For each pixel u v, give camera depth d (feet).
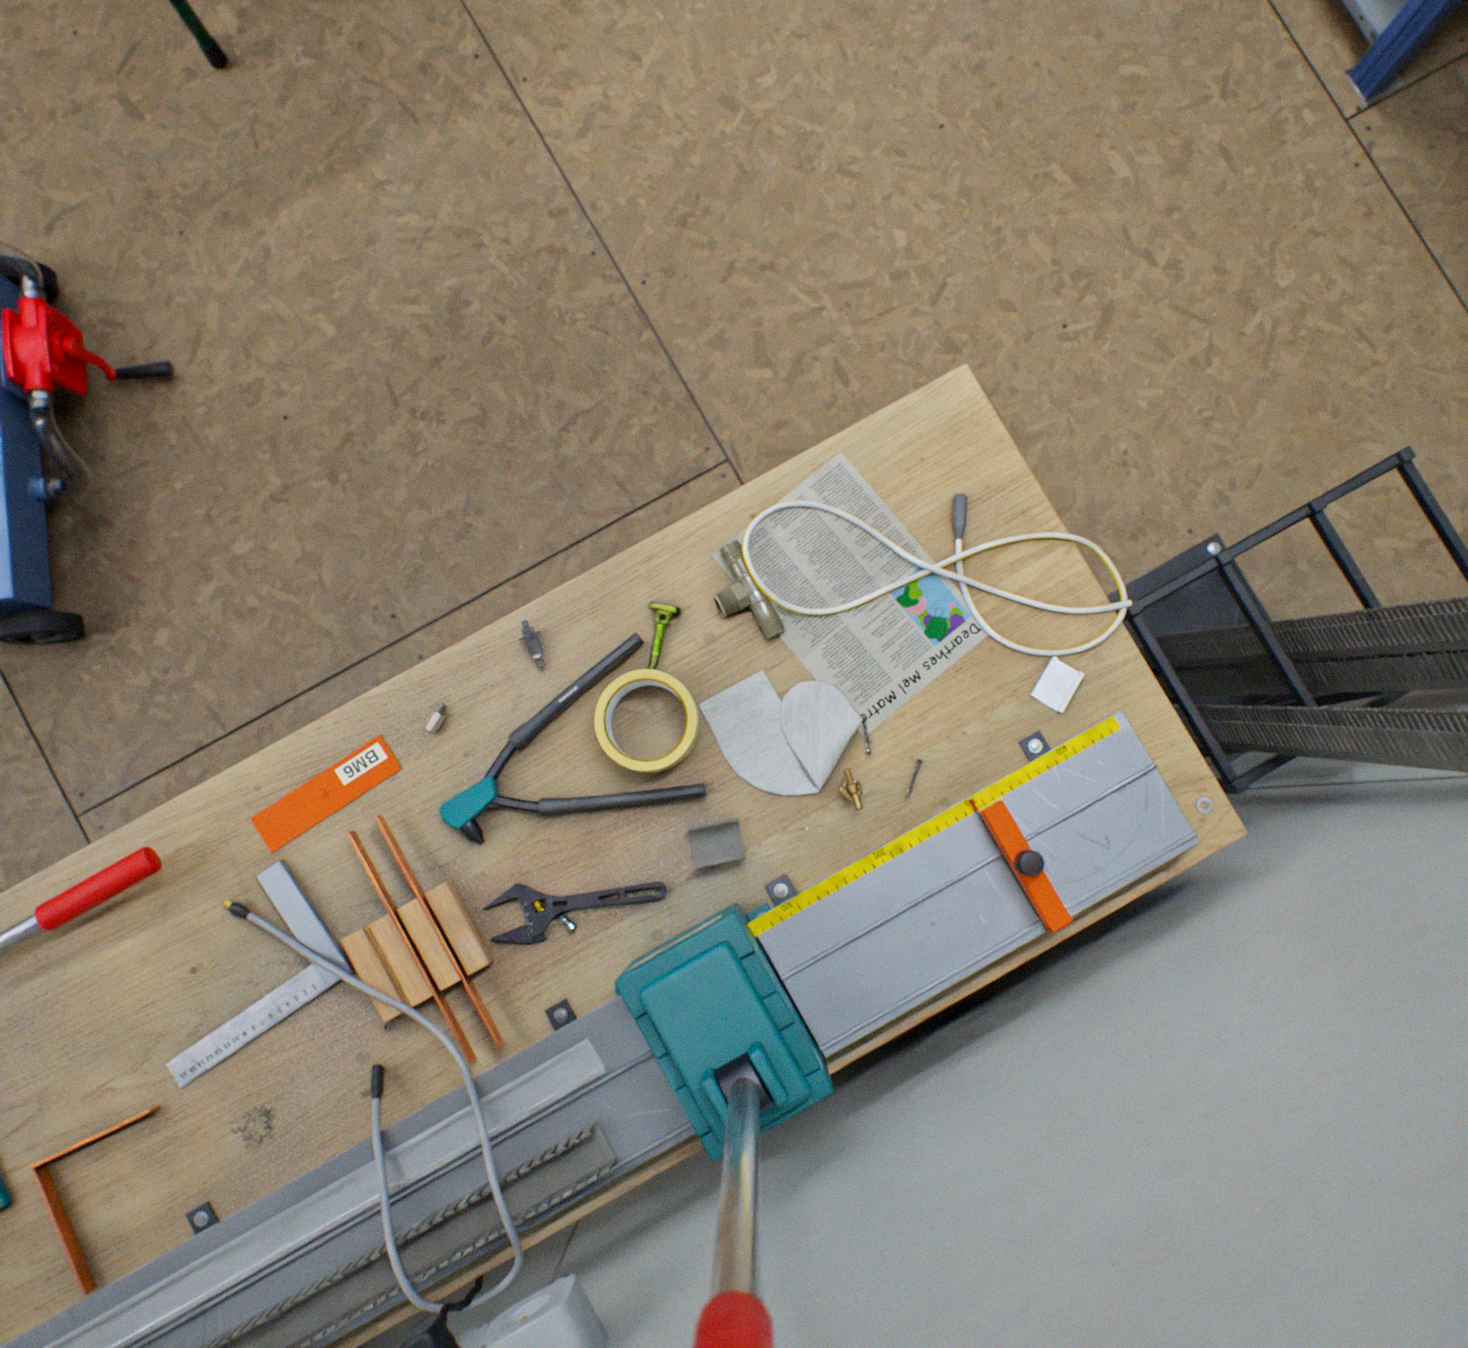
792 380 7.191
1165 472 7.132
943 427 4.309
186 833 4.198
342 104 7.353
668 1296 3.390
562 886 4.176
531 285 7.249
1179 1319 1.968
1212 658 6.080
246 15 7.405
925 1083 4.018
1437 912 3.028
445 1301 4.704
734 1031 3.567
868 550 4.271
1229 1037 2.985
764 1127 3.623
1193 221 7.264
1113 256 7.248
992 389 7.181
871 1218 3.124
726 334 7.218
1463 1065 2.248
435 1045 4.131
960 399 4.318
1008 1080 3.586
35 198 7.311
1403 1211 1.918
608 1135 3.943
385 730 4.225
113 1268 4.073
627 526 7.120
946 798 4.195
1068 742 4.045
